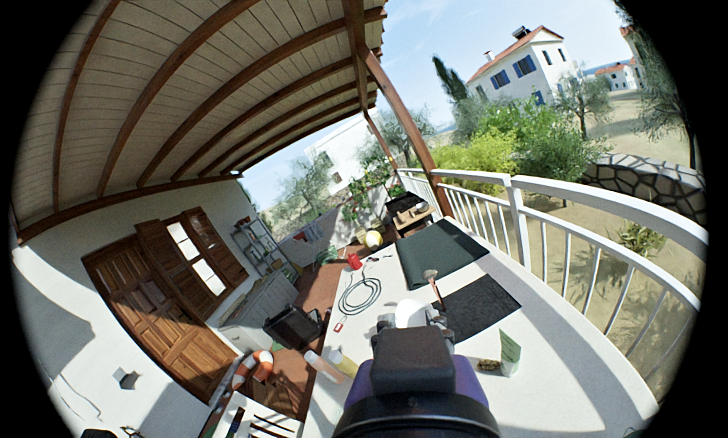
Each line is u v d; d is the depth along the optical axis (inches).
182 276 67.74
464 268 24.78
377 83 49.33
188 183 92.11
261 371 56.59
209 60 30.77
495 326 14.80
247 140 94.42
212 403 49.41
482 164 81.29
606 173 33.46
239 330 70.05
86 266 27.32
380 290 31.46
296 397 44.98
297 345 65.11
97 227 34.74
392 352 2.46
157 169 63.07
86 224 29.48
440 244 33.55
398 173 131.73
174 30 15.61
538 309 12.91
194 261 81.99
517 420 6.74
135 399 22.86
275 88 61.75
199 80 35.36
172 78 27.68
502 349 10.10
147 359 36.86
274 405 35.67
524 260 25.42
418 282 26.92
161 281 60.94
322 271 134.58
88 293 24.38
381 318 25.57
